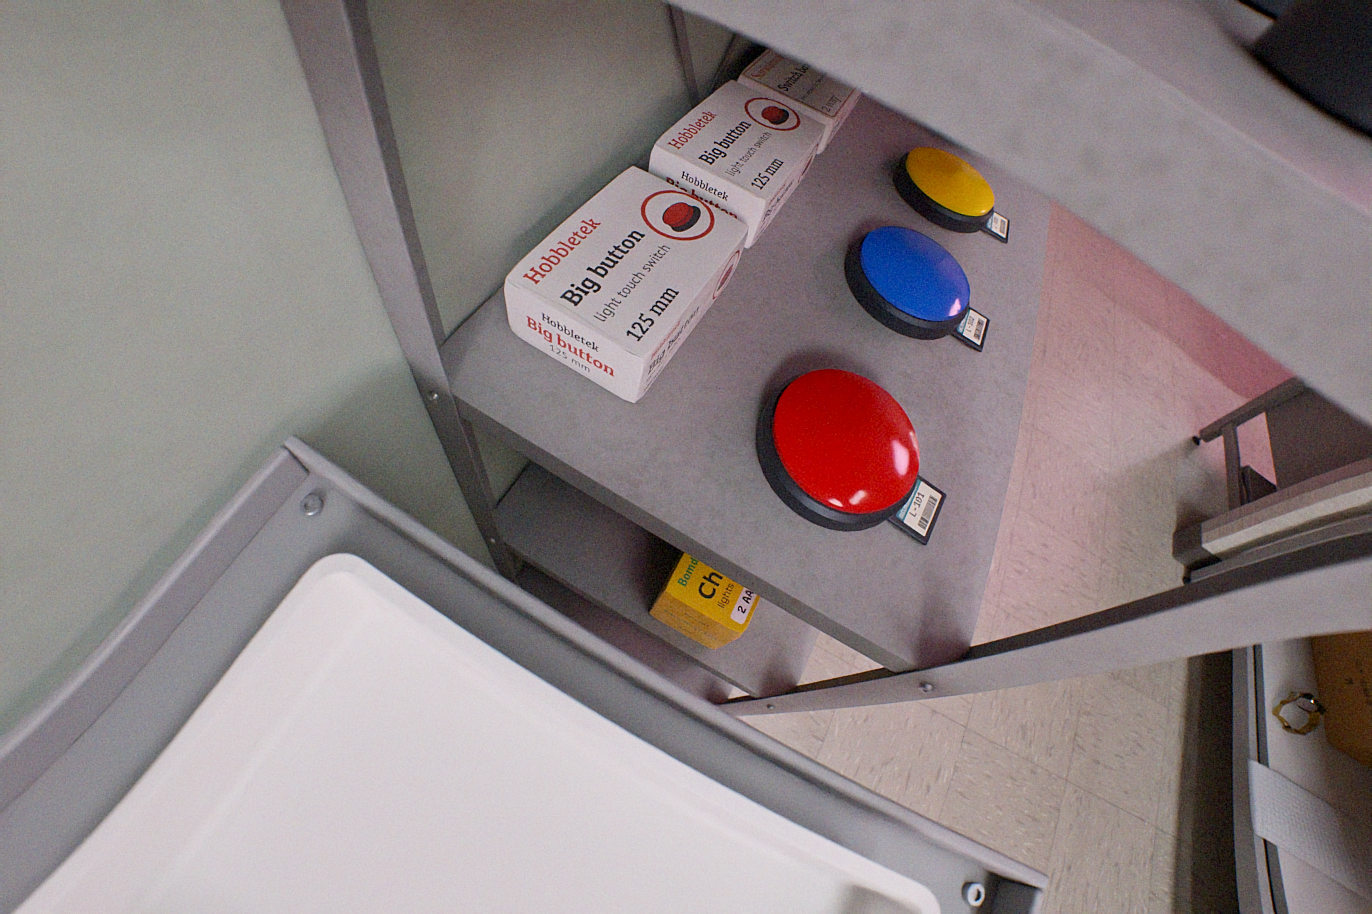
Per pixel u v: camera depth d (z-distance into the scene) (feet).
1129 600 4.482
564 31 1.060
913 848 0.839
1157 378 6.057
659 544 2.330
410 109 0.830
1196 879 3.434
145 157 0.509
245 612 0.801
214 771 0.634
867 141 2.091
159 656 0.739
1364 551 0.501
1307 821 3.093
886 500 1.221
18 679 0.645
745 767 0.858
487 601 0.898
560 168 1.368
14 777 0.605
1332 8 0.351
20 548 0.574
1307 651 3.778
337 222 0.825
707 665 2.147
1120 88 0.291
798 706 1.939
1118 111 0.302
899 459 1.261
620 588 2.213
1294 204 0.282
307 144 0.694
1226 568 4.279
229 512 0.777
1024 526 4.603
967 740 3.655
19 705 0.663
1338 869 2.985
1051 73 0.307
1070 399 5.483
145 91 0.477
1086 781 3.653
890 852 0.831
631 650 3.159
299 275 0.809
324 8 0.523
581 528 2.294
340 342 0.979
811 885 0.781
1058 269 6.576
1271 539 4.056
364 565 0.730
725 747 0.867
